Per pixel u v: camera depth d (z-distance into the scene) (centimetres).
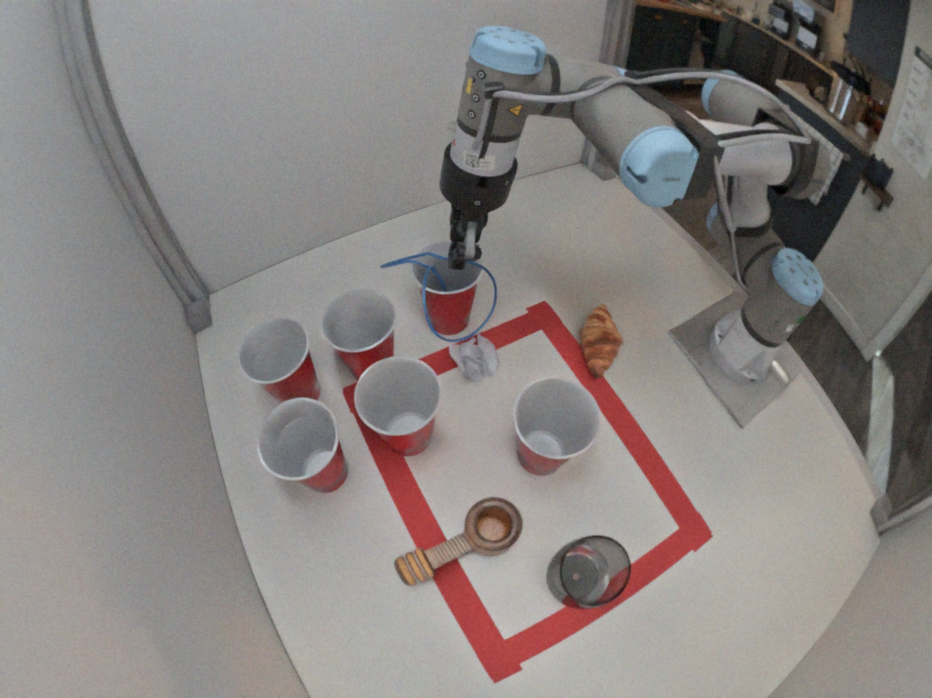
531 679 39.4
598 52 67.8
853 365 155.3
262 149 56.2
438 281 64.4
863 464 50.4
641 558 47.0
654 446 55.3
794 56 282.2
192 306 64.9
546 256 74.4
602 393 59.9
